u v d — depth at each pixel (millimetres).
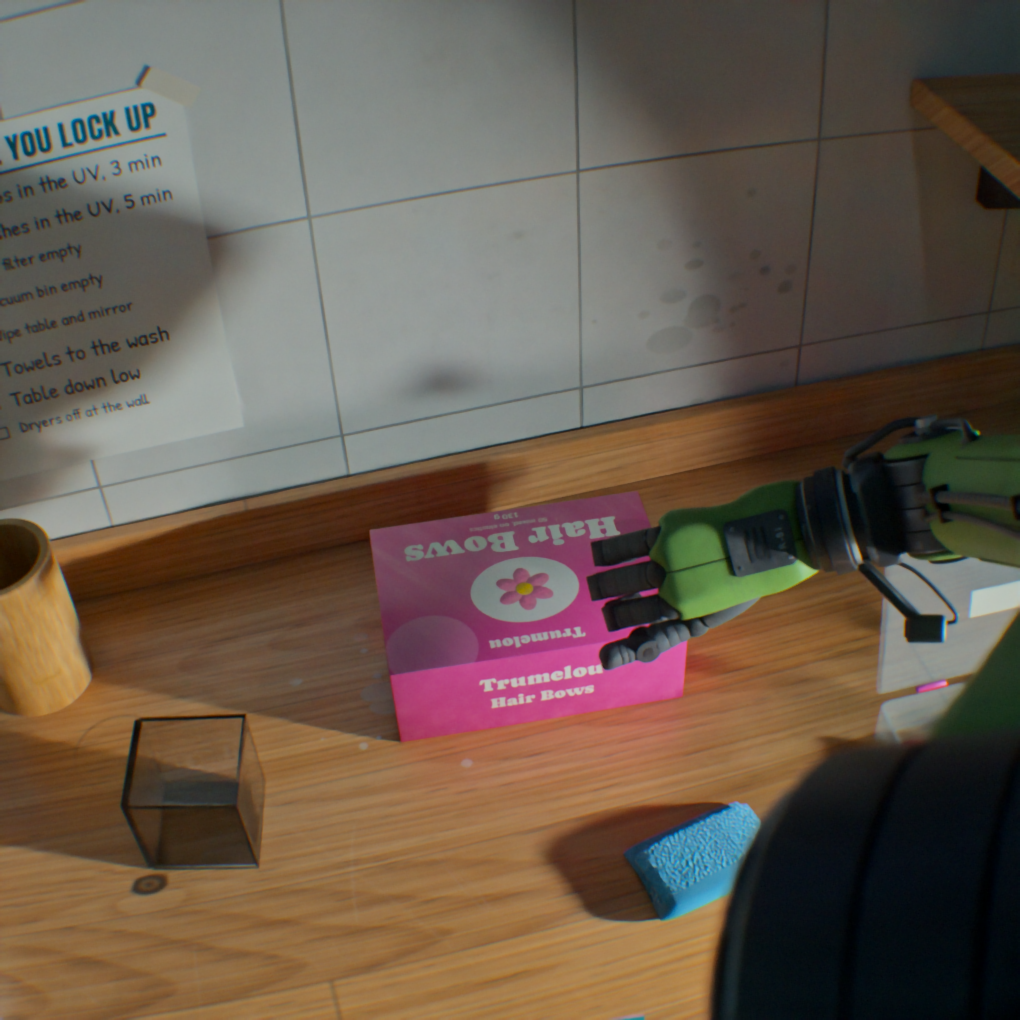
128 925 834
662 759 926
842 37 931
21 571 981
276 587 1071
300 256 939
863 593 1037
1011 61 979
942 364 1163
